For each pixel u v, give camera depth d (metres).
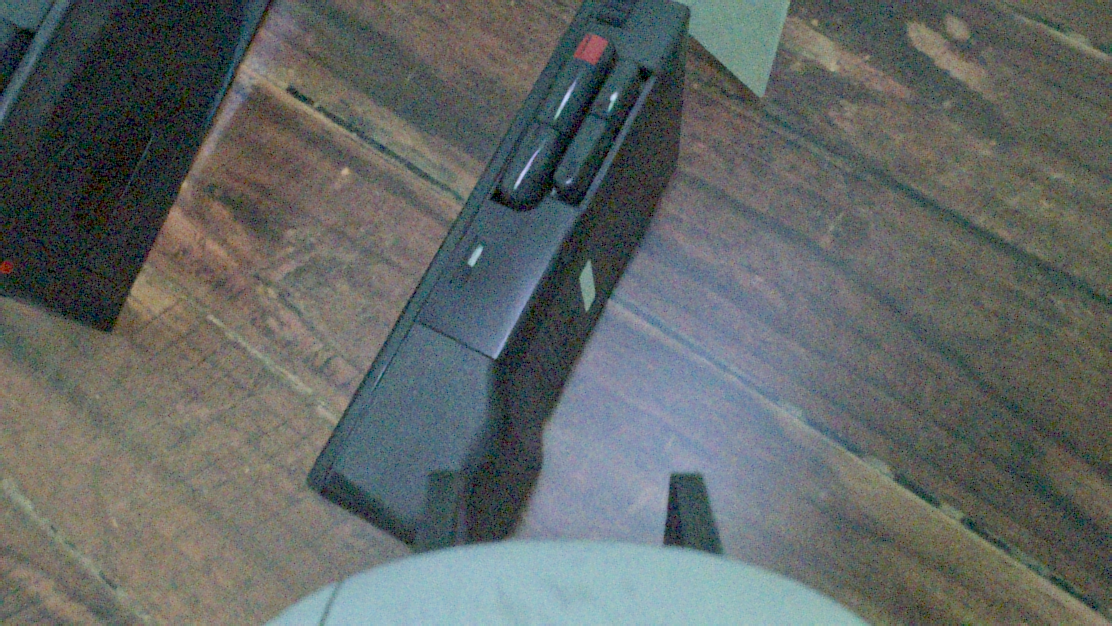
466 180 0.231
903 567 0.187
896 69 0.227
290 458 0.211
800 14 0.236
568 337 0.188
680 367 0.208
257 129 0.243
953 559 0.187
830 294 0.209
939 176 0.216
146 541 0.208
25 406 0.224
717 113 0.229
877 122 0.223
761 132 0.225
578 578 0.065
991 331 0.202
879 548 0.189
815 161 0.221
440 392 0.146
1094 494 0.188
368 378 0.149
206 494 0.211
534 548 0.070
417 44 0.247
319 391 0.216
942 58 0.226
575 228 0.155
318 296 0.224
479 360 0.147
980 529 0.188
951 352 0.201
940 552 0.188
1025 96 0.220
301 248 0.230
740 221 0.218
